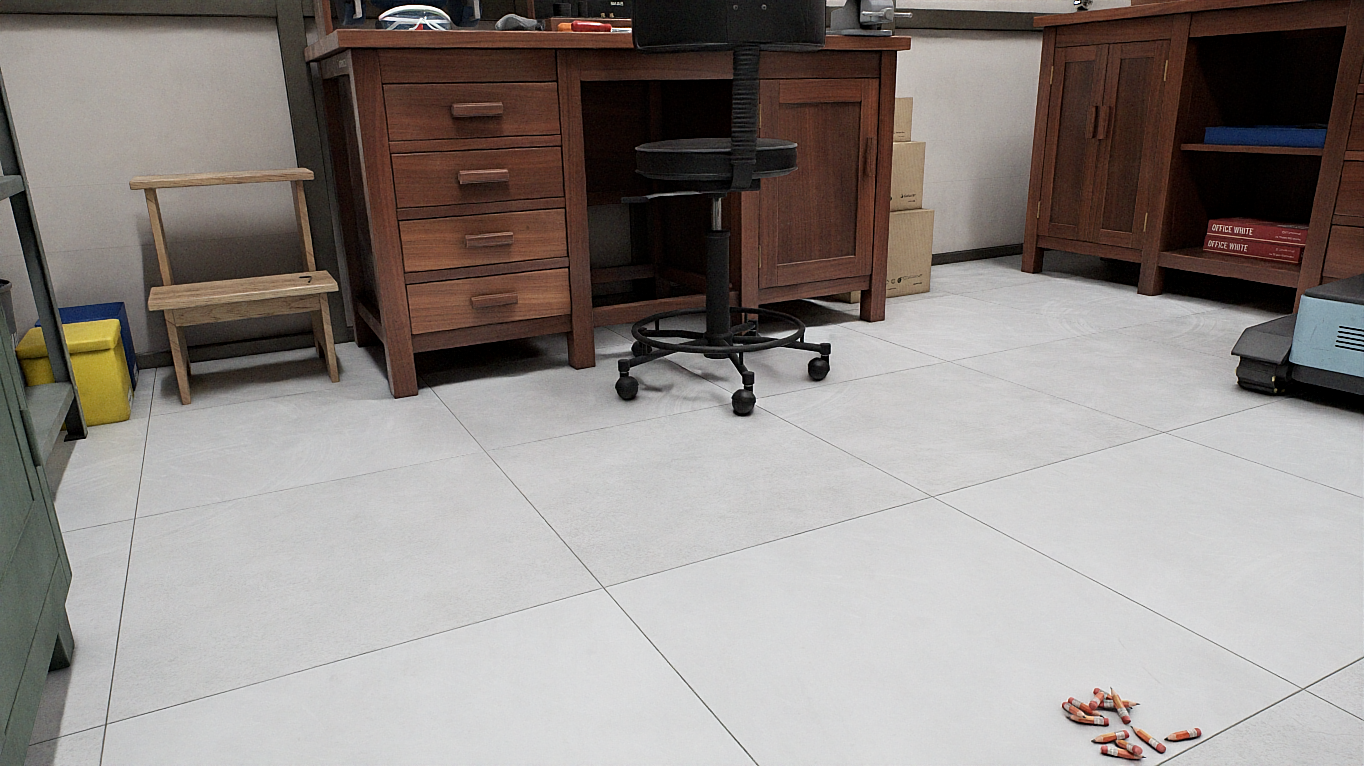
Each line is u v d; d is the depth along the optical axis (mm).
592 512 1488
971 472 1609
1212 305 2809
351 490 1596
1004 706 992
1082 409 1915
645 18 1751
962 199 3584
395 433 1870
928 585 1241
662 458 1706
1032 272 3369
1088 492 1517
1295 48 2871
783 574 1279
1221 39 2775
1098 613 1164
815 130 2436
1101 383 2083
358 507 1527
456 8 2195
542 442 1801
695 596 1228
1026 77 3570
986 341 2460
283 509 1526
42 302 1816
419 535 1422
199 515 1510
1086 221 3125
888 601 1204
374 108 1905
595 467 1671
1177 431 1779
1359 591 1200
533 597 1235
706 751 934
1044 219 3282
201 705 1025
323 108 2382
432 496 1563
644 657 1096
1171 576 1249
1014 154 3649
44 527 1038
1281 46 2907
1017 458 1666
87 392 1931
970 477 1588
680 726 973
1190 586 1222
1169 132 2802
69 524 1488
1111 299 2922
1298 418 1833
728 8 1686
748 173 1834
